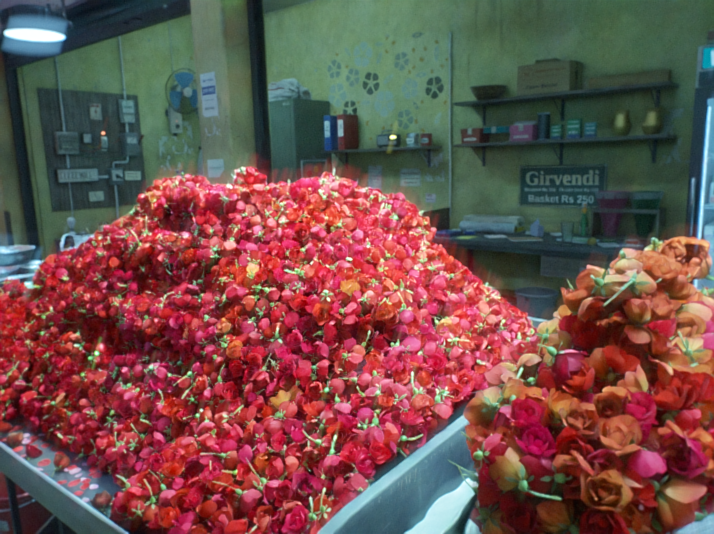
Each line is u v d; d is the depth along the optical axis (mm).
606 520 412
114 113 4900
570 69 3647
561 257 3477
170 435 1027
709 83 2842
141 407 1092
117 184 4914
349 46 5014
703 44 3384
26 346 1441
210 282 1246
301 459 808
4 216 4341
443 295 1126
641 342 504
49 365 1364
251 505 776
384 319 983
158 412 1064
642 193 3506
